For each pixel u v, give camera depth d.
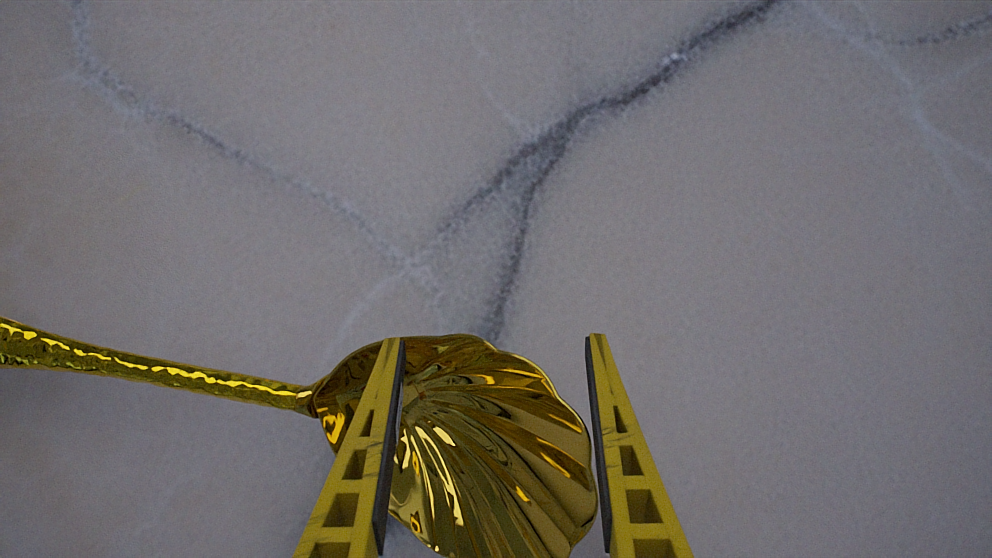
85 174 0.291
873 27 0.300
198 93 0.296
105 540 0.271
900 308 0.283
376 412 0.195
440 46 0.299
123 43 0.299
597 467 0.188
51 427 0.277
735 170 0.291
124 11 0.301
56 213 0.289
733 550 0.271
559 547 0.210
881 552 0.270
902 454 0.275
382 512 0.178
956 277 0.285
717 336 0.282
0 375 0.280
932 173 0.291
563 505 0.211
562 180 0.291
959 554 0.270
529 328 0.282
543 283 0.285
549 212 0.289
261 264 0.286
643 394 0.279
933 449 0.276
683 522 0.272
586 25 0.300
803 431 0.277
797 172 0.291
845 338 0.282
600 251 0.287
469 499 0.234
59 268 0.286
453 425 0.238
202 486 0.274
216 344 0.281
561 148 0.293
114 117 0.295
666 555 0.167
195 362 0.280
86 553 0.271
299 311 0.283
